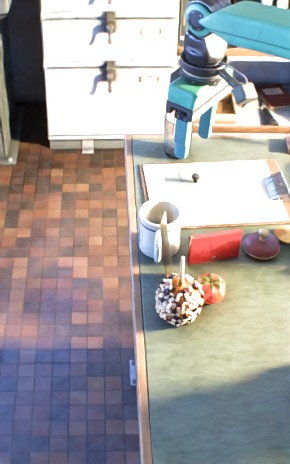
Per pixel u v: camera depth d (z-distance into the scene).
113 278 2.514
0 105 2.856
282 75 3.376
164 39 2.709
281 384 1.132
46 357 2.234
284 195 1.486
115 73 2.798
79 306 2.407
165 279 1.216
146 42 2.714
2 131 2.942
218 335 1.212
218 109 3.184
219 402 1.104
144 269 1.332
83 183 2.930
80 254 2.604
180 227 1.421
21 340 2.284
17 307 2.395
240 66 3.334
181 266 1.164
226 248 1.339
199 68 0.961
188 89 0.973
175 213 1.349
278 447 1.040
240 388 1.126
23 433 2.012
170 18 2.799
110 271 2.541
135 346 1.192
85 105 2.895
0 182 2.925
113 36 2.689
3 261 2.565
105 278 2.513
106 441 2.002
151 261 1.349
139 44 2.719
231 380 1.138
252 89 0.949
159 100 2.897
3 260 2.569
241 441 1.048
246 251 1.362
